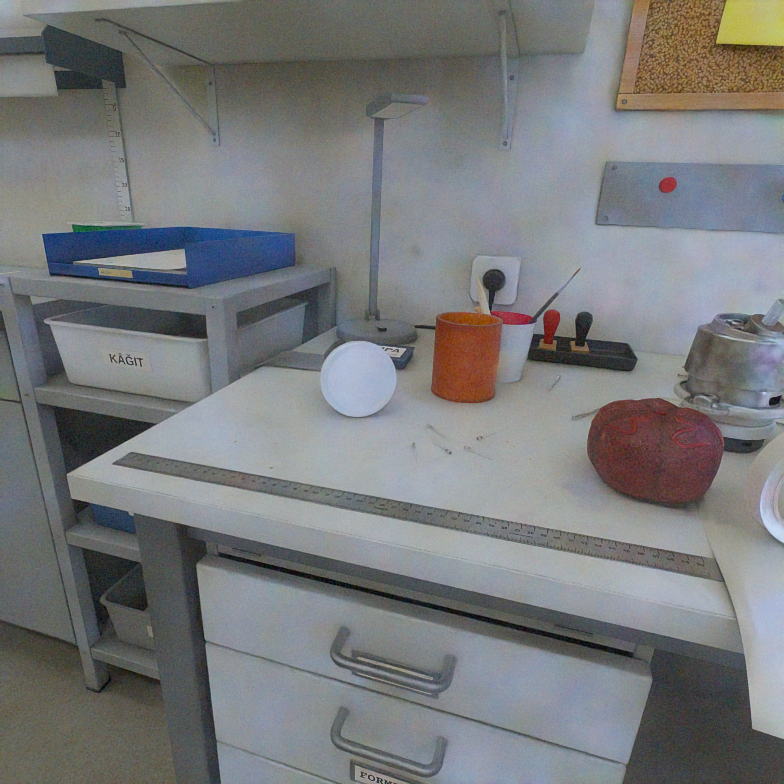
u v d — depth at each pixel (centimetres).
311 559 46.9
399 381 72.4
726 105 77.9
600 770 44.4
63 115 111.9
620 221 88.0
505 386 72.2
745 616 32.2
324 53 88.2
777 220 81.7
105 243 87.8
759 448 55.1
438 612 45.7
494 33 74.3
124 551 90.6
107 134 110.4
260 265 90.0
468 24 71.0
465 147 91.5
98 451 104.9
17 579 104.6
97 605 110.3
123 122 108.5
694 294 88.9
